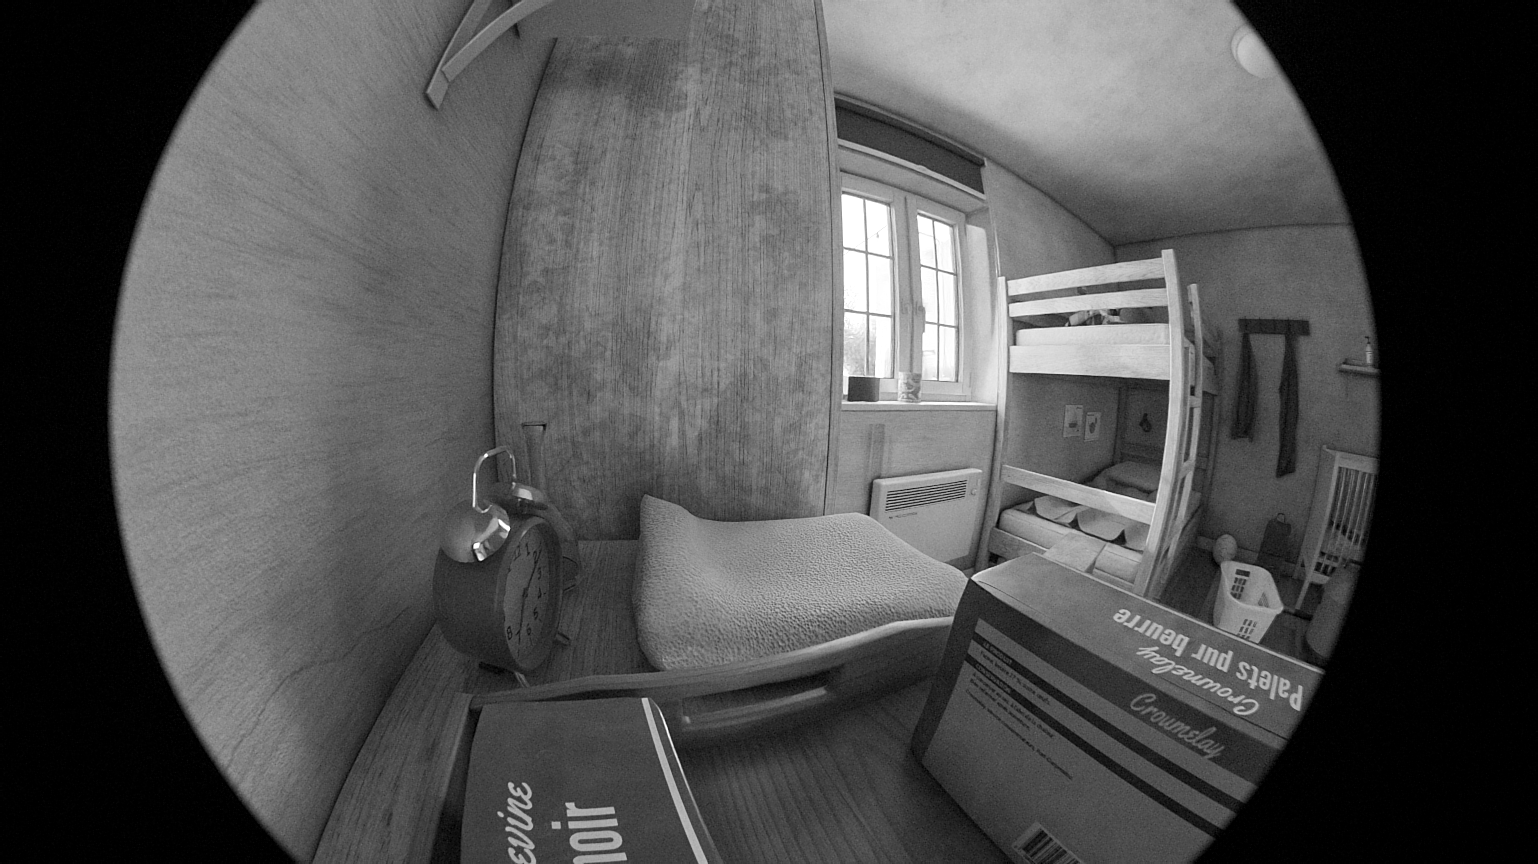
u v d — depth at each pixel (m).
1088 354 1.217
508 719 0.082
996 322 1.727
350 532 0.139
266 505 0.074
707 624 0.213
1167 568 0.969
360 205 0.129
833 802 0.112
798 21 0.468
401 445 0.212
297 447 0.101
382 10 0.061
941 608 0.230
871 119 1.402
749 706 0.164
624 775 0.072
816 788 0.122
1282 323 0.674
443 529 0.150
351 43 0.057
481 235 0.335
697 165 0.459
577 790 0.063
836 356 0.538
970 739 0.103
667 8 0.254
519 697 0.124
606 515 0.471
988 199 1.610
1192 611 0.868
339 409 0.139
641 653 0.238
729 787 0.124
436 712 0.132
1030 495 1.924
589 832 0.050
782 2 0.455
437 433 0.273
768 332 0.507
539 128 0.392
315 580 0.099
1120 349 1.056
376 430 0.179
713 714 0.157
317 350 0.116
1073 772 0.053
